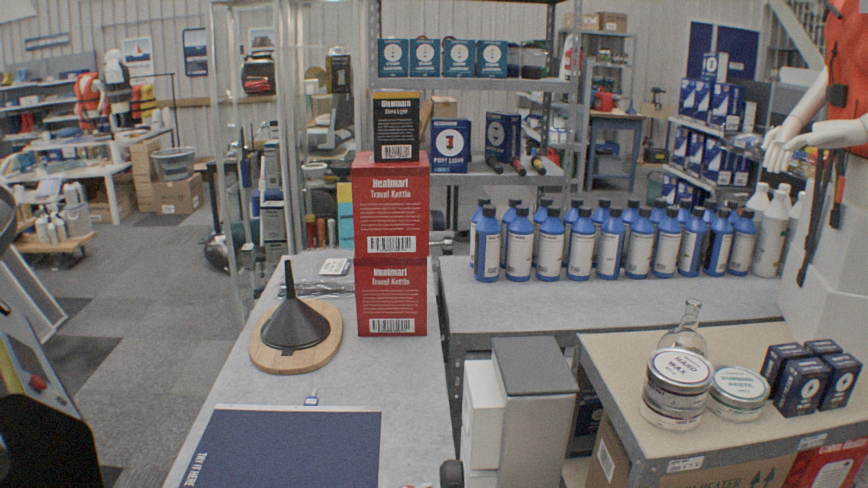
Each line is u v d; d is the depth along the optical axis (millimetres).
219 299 3135
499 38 6932
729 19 6910
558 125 6077
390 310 1081
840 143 768
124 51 6567
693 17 6861
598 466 1084
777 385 852
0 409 747
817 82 1095
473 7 6753
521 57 6777
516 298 1281
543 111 2614
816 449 922
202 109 6997
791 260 1163
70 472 918
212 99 2148
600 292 1313
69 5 6237
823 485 971
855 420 781
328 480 708
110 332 2691
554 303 1255
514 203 1384
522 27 6857
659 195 4629
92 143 4738
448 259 1512
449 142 2227
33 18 6236
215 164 3474
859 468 959
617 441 985
